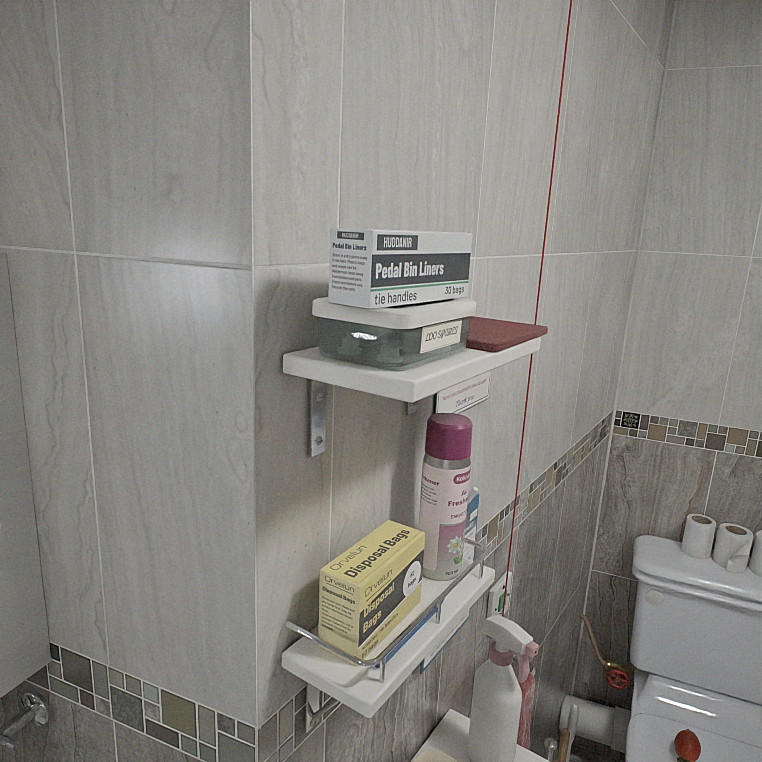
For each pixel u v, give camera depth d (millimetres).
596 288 1363
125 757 700
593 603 1910
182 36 467
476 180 781
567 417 1355
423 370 490
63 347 592
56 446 628
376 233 455
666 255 1616
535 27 847
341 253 474
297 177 509
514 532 1184
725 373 1623
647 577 1620
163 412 560
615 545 1842
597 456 1691
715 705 1612
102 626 664
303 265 536
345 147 553
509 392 1021
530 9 823
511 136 845
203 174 487
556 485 1382
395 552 630
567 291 1187
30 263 585
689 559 1649
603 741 1863
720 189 1536
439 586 729
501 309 927
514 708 876
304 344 555
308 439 586
